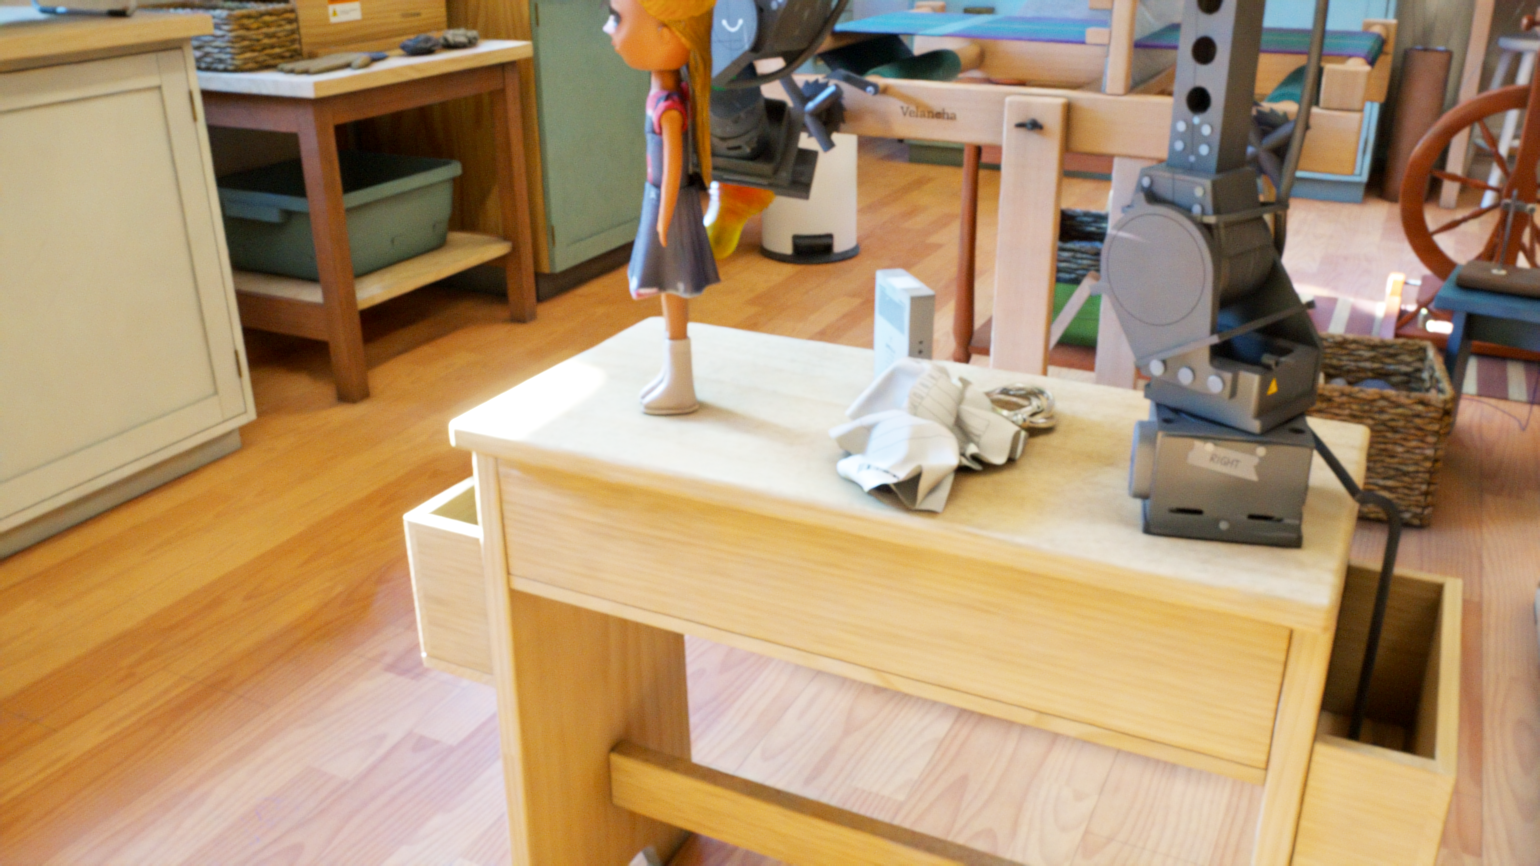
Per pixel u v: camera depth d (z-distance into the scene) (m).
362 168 2.974
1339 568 0.733
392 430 2.414
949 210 3.999
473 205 3.119
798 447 0.892
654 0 0.816
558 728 1.106
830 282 3.287
